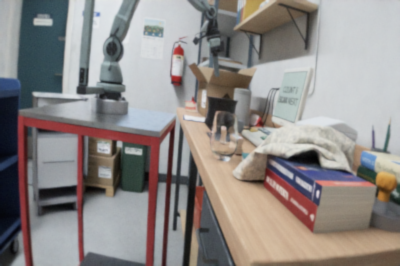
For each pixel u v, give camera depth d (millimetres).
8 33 3005
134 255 1973
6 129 1563
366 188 423
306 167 502
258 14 1707
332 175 467
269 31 2117
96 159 2823
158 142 875
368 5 969
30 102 3377
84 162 2536
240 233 387
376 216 442
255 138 1115
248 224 418
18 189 1625
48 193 2348
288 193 497
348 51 1112
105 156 2886
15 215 1641
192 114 1964
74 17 3158
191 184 1369
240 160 824
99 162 2833
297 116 1045
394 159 583
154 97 3456
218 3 2381
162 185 3503
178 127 3554
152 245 916
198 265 855
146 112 1323
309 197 430
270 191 573
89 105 1282
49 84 3396
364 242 386
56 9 3281
